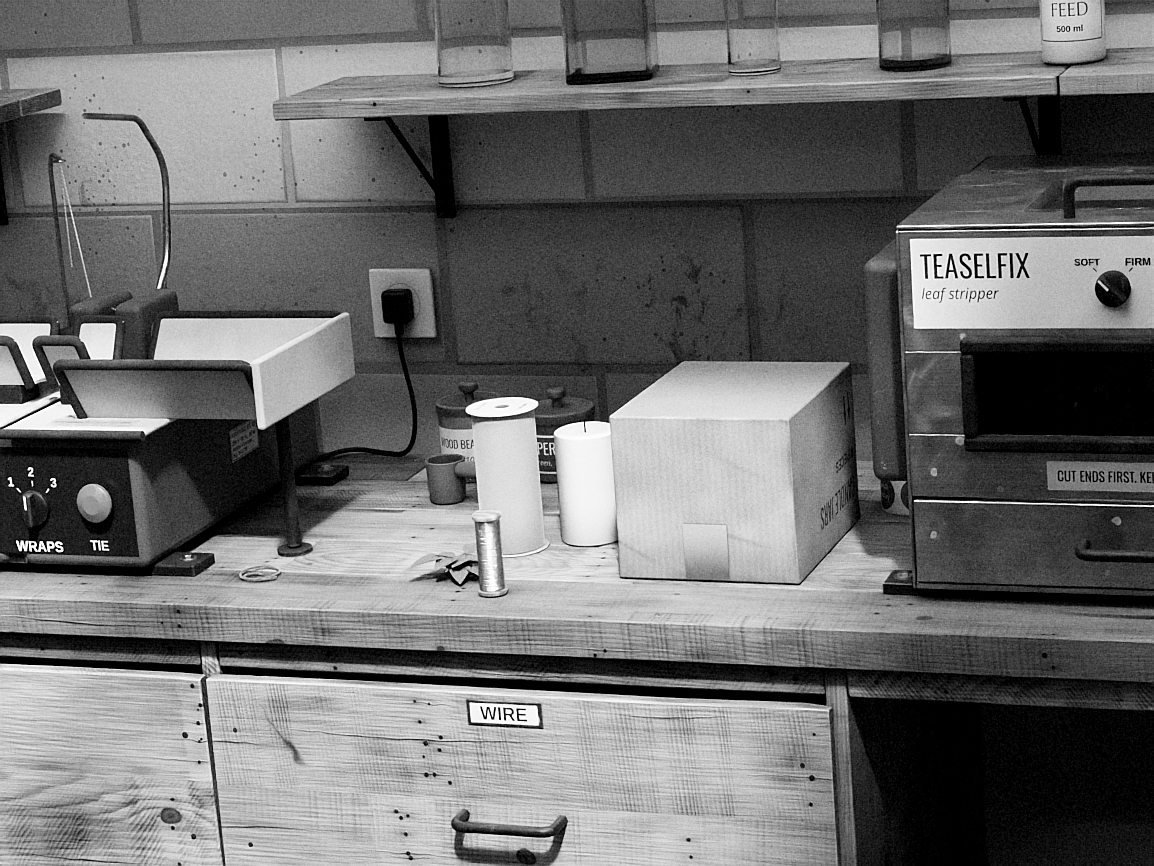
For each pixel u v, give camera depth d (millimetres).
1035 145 3058
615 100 3087
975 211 2733
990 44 3151
